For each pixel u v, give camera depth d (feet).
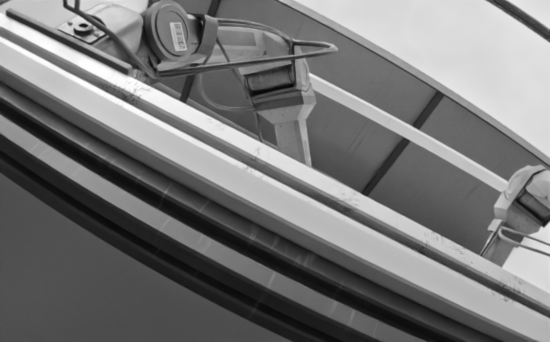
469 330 0.734
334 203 0.872
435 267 0.770
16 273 1.346
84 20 1.026
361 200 0.887
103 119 0.743
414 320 0.716
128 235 0.725
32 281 1.322
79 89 0.773
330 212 0.834
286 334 0.726
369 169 9.098
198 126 0.874
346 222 0.774
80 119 0.746
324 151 9.196
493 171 8.134
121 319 1.209
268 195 0.755
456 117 7.760
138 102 0.879
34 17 2.613
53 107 0.753
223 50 1.606
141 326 1.186
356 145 8.855
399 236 0.869
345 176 9.405
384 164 8.771
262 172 0.880
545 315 0.867
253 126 9.397
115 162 0.731
